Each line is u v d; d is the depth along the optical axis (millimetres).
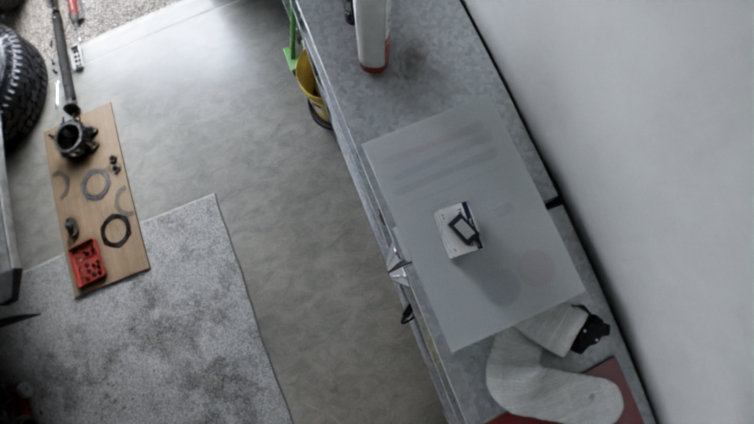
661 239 482
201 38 2294
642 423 605
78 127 2072
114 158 2127
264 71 2243
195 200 2099
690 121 376
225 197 2104
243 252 2047
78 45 2280
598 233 624
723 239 383
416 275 668
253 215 2083
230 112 2198
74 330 1973
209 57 2268
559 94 588
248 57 2262
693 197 407
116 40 2308
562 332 619
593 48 477
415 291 663
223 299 1998
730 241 374
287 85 2224
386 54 691
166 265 2035
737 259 372
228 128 2180
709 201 387
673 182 429
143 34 2310
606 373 623
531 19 580
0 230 1577
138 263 2026
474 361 640
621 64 441
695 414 511
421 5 767
